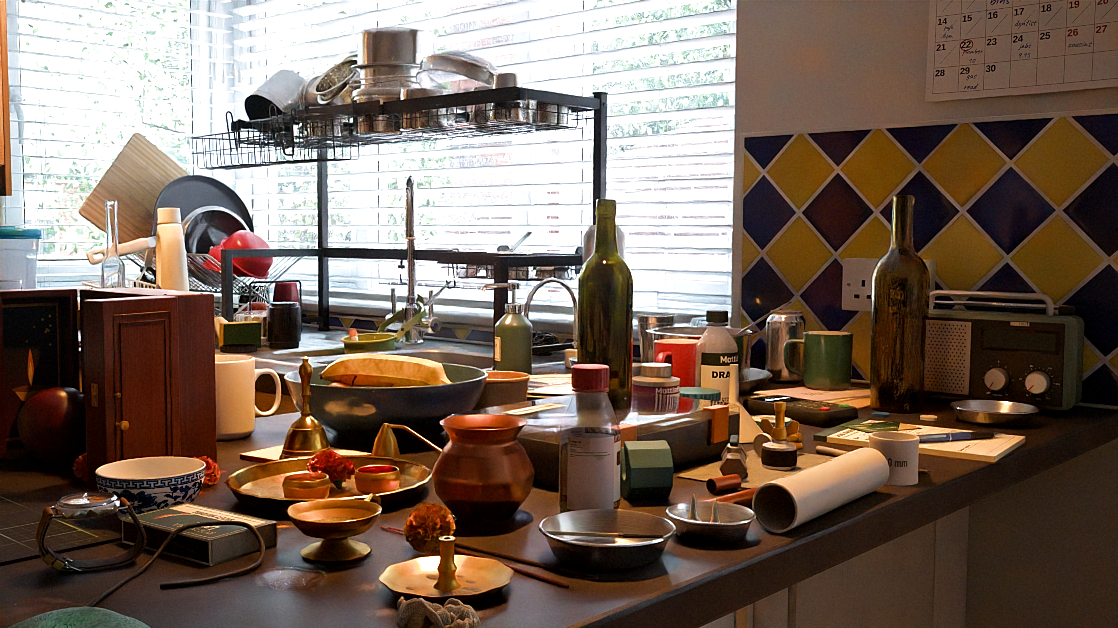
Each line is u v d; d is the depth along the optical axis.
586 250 2.068
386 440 1.165
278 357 2.176
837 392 1.700
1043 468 1.343
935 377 1.619
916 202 1.781
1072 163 1.617
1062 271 1.634
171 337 1.103
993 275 1.703
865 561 1.490
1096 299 1.604
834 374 1.708
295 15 2.999
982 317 1.577
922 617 1.639
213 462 1.094
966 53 1.714
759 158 1.974
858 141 1.844
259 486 1.075
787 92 1.938
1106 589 1.622
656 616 0.763
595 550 0.805
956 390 1.601
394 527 0.934
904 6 1.787
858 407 1.583
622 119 2.252
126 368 1.056
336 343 2.525
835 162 1.874
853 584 1.467
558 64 2.377
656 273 2.238
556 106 2.095
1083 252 1.613
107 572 0.807
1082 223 1.612
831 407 1.466
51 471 1.144
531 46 2.419
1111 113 1.578
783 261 1.951
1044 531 1.678
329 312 2.862
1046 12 1.633
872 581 1.509
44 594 0.757
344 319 2.826
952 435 1.297
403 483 1.091
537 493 1.059
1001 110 1.690
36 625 0.522
